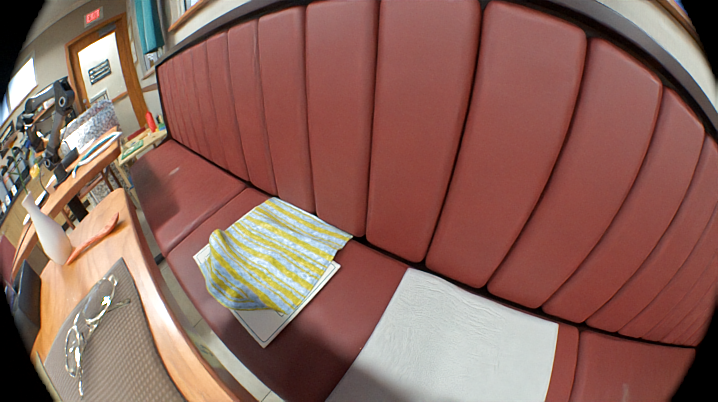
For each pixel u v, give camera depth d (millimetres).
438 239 414
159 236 522
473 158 303
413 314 369
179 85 735
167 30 734
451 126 300
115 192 227
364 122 377
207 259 464
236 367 598
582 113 185
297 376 297
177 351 91
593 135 182
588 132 186
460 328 347
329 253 485
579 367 224
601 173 192
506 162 277
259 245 507
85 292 93
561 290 309
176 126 985
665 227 119
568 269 278
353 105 365
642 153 134
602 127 169
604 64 130
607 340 229
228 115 595
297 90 414
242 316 371
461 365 293
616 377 140
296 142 486
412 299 391
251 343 336
